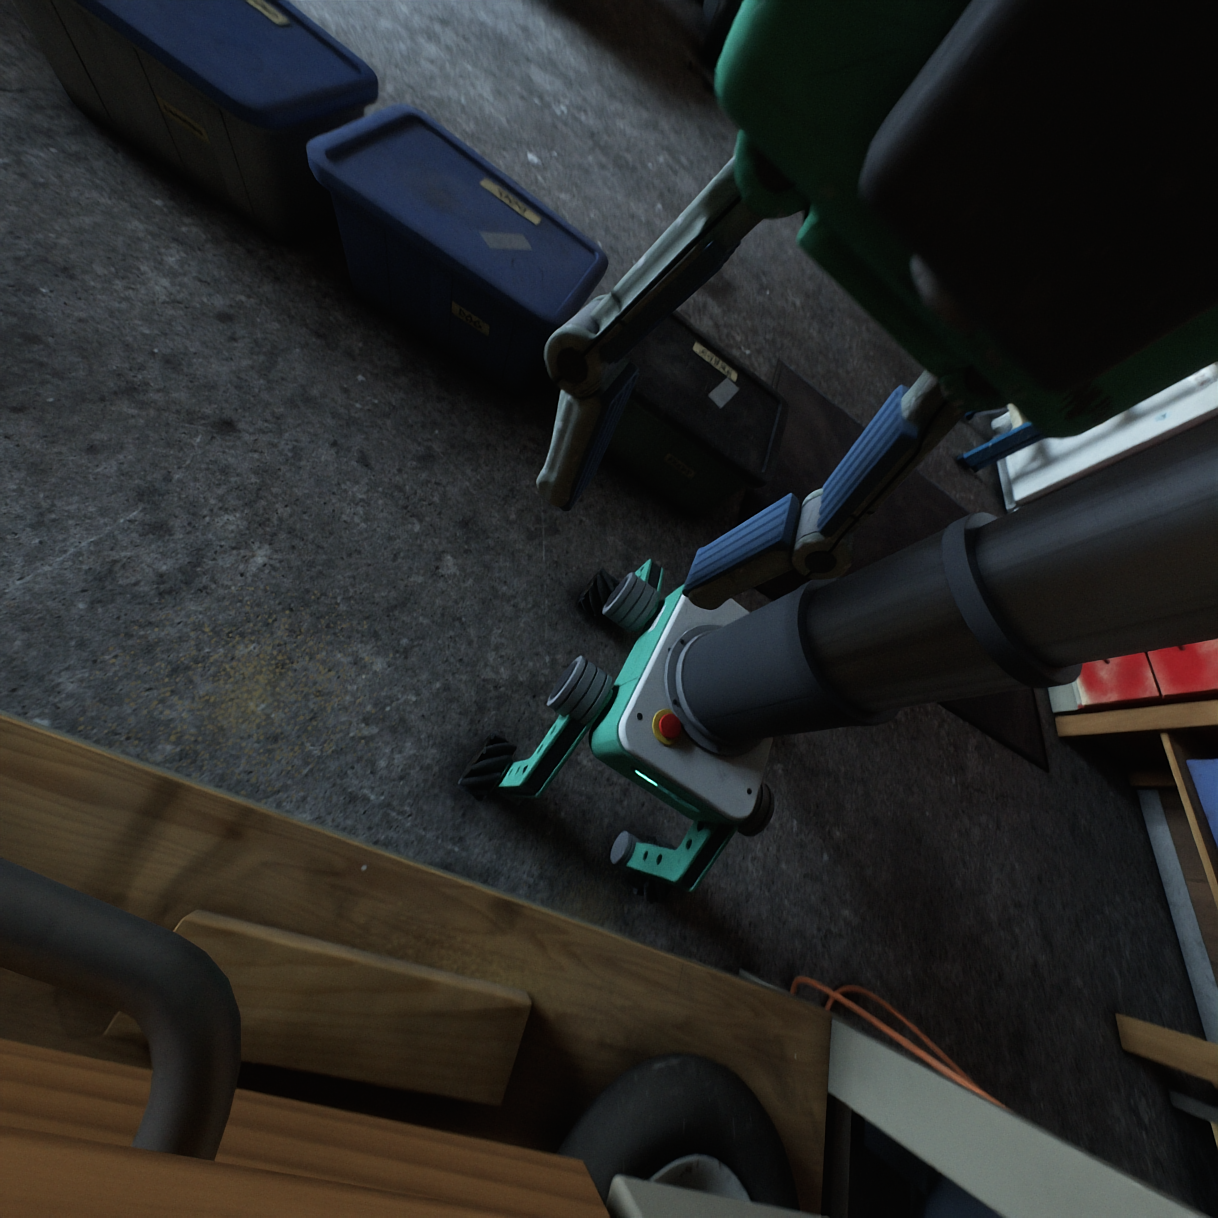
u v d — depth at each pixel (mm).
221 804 486
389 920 513
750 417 1177
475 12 1866
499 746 761
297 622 781
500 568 992
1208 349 52
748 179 65
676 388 1077
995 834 1424
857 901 1094
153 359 832
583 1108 529
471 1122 482
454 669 870
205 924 424
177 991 73
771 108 50
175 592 721
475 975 529
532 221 1060
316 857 505
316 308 1024
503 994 509
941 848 1292
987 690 334
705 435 1047
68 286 813
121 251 877
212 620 729
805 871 1059
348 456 930
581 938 593
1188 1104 1307
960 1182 507
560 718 651
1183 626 243
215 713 689
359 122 910
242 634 740
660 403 1016
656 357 1087
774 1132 557
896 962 1080
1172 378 55
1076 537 263
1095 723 1750
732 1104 537
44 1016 388
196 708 680
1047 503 290
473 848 775
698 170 2314
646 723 570
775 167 63
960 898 1253
